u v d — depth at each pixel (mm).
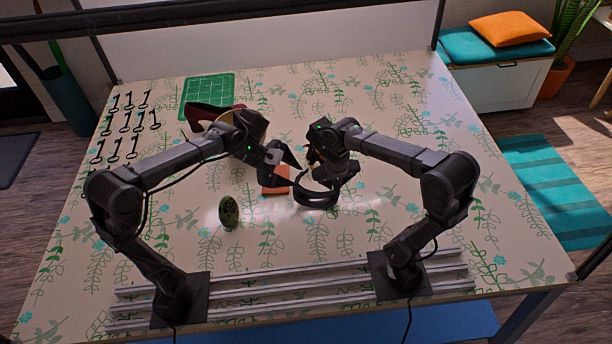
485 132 1343
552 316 1634
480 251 1033
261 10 390
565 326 1603
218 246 1096
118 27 387
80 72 2526
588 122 2424
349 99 1519
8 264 1983
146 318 944
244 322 945
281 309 939
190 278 1004
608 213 1960
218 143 813
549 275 975
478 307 1446
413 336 1390
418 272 892
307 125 1429
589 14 2257
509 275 982
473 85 2292
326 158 912
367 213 1141
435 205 655
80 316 980
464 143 1313
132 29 390
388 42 1689
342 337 1403
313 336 1412
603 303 1657
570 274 954
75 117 2506
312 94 1557
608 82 2350
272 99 1551
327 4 391
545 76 2289
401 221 1114
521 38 2131
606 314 1625
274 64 1713
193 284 992
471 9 2493
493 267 999
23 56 2194
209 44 1615
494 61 2175
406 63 1665
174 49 1616
